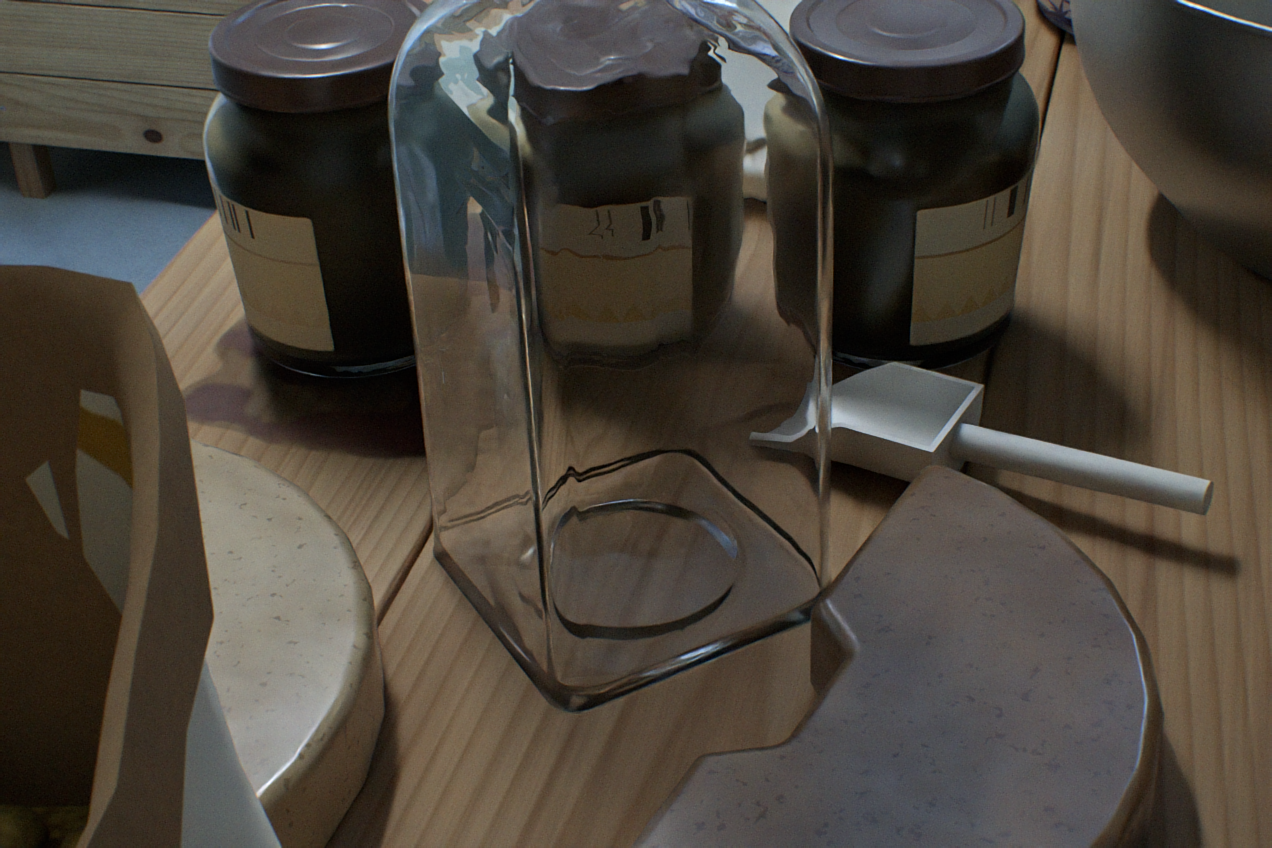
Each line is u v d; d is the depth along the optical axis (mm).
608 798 503
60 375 236
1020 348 666
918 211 613
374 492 614
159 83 2462
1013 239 640
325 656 503
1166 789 498
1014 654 494
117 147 2532
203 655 215
